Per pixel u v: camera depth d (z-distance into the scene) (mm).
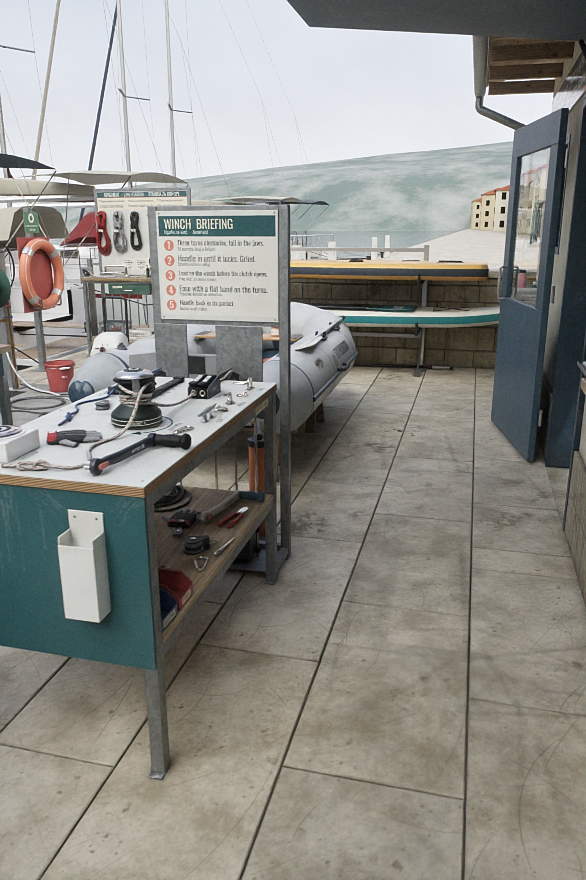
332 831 1756
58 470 1787
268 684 2321
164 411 2353
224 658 2461
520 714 2174
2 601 1890
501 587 2939
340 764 1974
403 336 7506
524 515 3667
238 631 2625
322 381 4065
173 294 2982
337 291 7593
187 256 2920
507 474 4268
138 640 1813
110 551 1757
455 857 1682
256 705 2219
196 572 2219
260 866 1660
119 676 2364
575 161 4193
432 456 4608
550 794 1867
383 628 2641
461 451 4709
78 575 1725
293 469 4367
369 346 7682
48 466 1779
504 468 4373
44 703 2230
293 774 1940
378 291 7485
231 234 2849
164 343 3056
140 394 2079
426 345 7515
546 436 4495
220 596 2874
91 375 3896
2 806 1832
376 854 1691
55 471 1780
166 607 1979
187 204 7657
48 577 1829
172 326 3024
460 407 5842
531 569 3091
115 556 1757
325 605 2803
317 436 5049
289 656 2475
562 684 2316
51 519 1774
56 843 1722
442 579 3007
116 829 1762
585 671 2383
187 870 1649
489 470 4338
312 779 1922
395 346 7600
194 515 2609
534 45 4712
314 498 3904
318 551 3268
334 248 7429
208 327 5368
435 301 7377
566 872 1640
